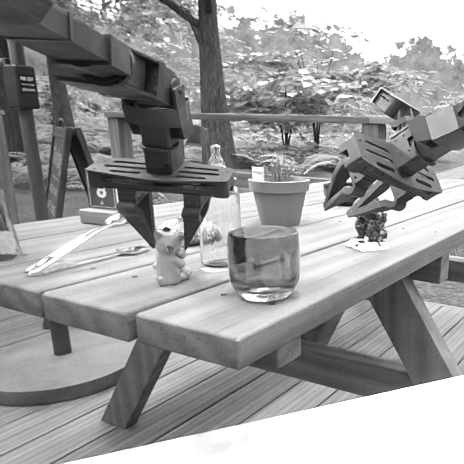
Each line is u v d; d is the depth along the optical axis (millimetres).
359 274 705
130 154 3257
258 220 1080
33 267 656
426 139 558
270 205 996
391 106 607
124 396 1459
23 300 615
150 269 700
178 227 835
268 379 1816
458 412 496
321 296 610
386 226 1070
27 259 732
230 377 1822
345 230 1002
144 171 584
